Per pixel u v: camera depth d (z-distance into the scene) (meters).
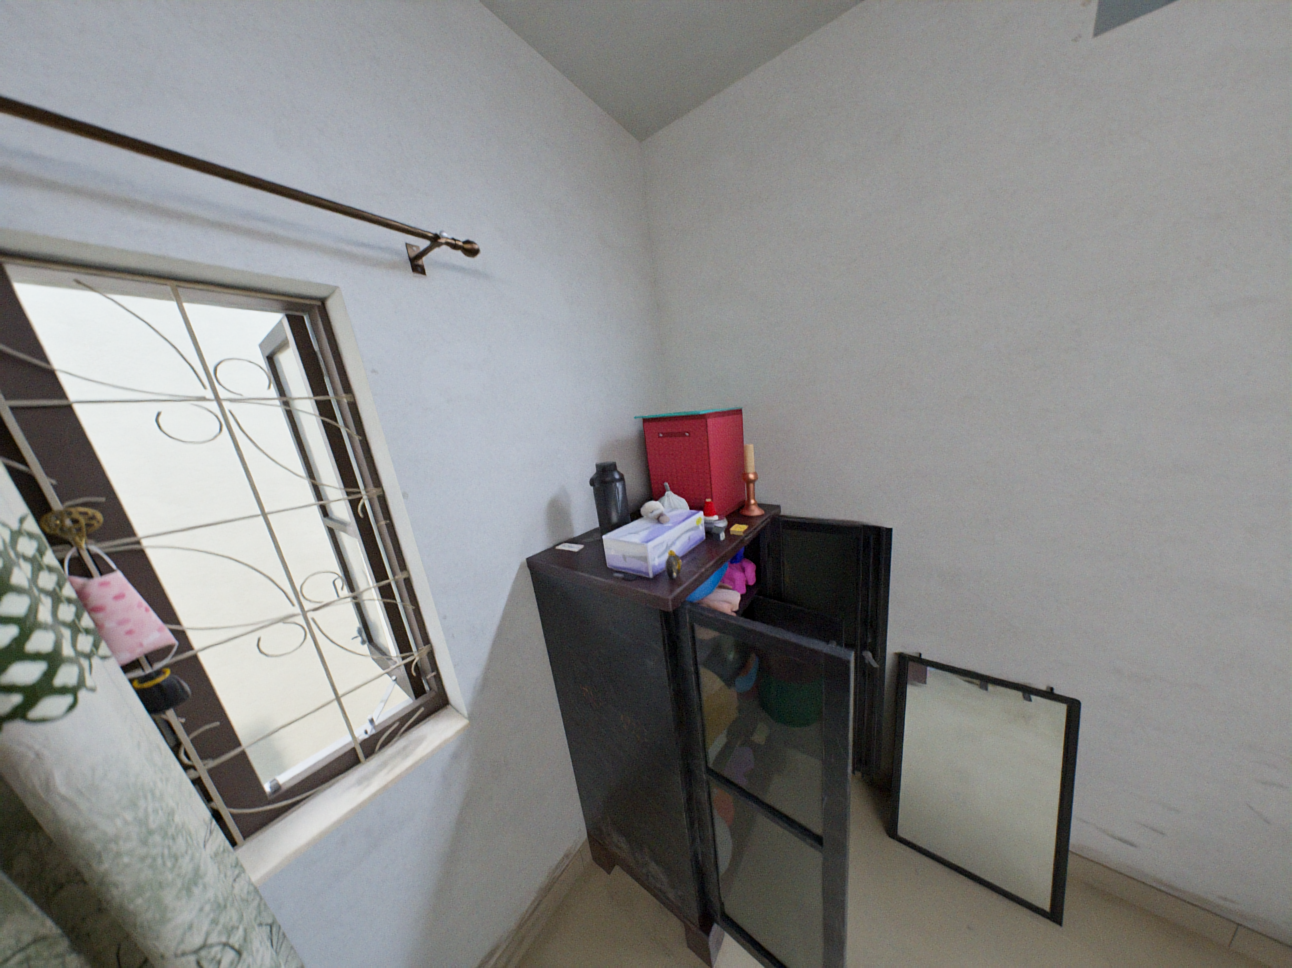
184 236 0.507
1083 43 0.722
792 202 1.069
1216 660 0.835
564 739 1.136
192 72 0.506
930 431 1.026
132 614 0.499
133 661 0.568
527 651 1.007
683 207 1.252
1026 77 0.772
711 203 1.197
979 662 1.107
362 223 0.665
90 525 0.515
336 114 0.629
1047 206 0.801
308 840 0.647
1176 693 0.886
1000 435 0.944
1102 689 0.962
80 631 0.437
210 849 0.532
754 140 1.082
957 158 0.859
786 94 1.010
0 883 0.372
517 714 0.991
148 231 0.484
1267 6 0.612
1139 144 0.716
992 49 0.787
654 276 1.382
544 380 1.005
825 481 1.224
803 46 0.963
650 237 1.350
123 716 0.458
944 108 0.850
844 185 0.990
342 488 0.731
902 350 1.013
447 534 0.817
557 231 1.014
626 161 1.225
